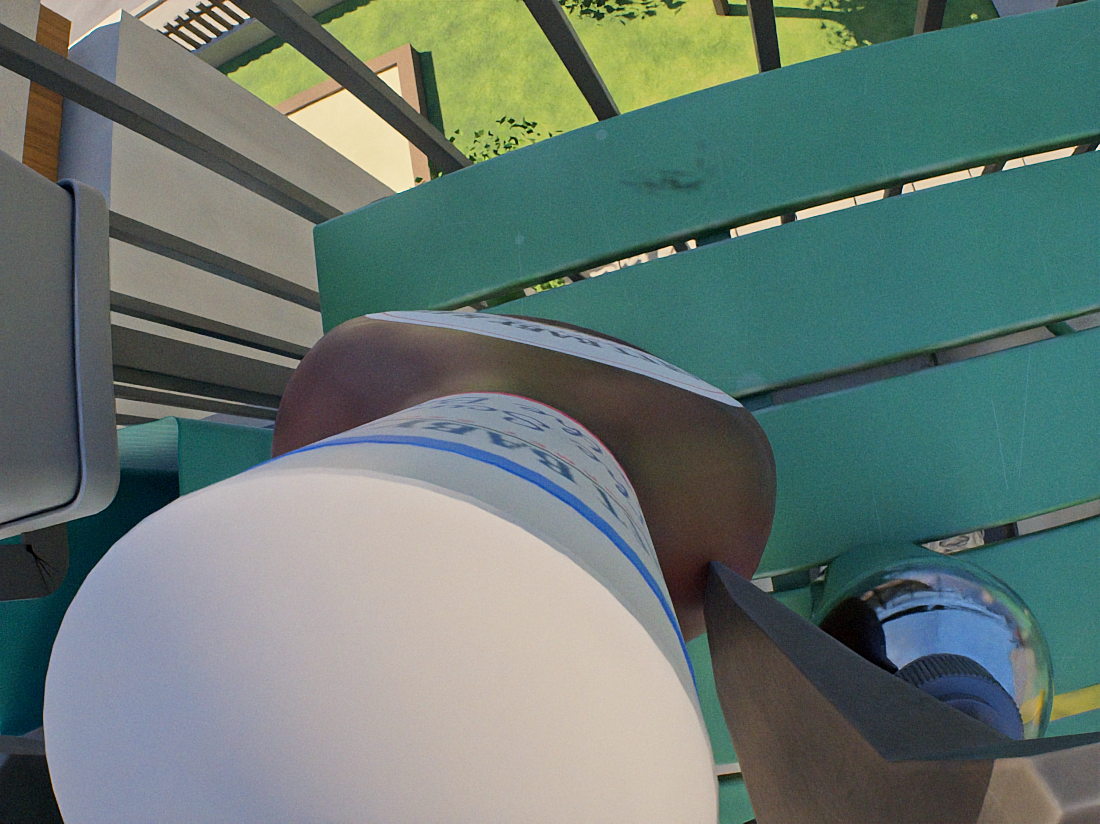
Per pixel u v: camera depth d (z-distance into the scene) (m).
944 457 0.266
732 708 0.109
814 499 0.281
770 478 0.141
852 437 0.279
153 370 0.662
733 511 0.126
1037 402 0.255
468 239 0.342
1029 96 0.264
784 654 0.092
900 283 0.278
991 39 0.271
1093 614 0.239
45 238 0.271
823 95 0.294
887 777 0.068
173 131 0.346
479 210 0.342
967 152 0.272
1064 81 0.259
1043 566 0.248
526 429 0.065
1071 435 0.249
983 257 0.267
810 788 0.084
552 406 0.097
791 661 0.090
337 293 0.364
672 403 0.122
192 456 0.498
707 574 0.124
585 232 0.324
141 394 0.778
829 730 0.080
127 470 0.740
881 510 0.272
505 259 0.335
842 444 0.280
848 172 0.288
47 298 0.269
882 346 0.278
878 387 0.277
